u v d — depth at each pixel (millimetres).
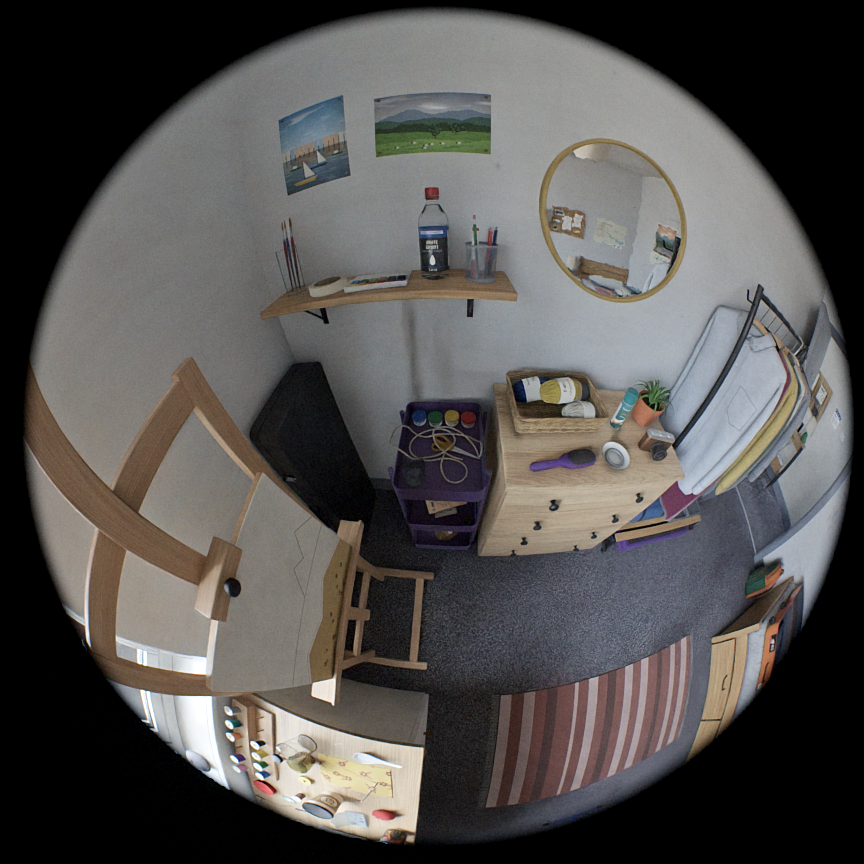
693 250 430
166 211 187
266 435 655
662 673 610
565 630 1019
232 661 186
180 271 323
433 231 502
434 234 508
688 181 244
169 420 210
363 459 1453
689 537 1203
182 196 207
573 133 295
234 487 613
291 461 733
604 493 725
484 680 882
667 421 903
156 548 150
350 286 576
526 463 727
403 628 1101
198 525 446
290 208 503
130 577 178
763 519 983
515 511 824
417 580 1253
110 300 143
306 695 513
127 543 106
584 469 699
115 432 215
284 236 524
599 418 719
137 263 181
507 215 536
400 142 382
